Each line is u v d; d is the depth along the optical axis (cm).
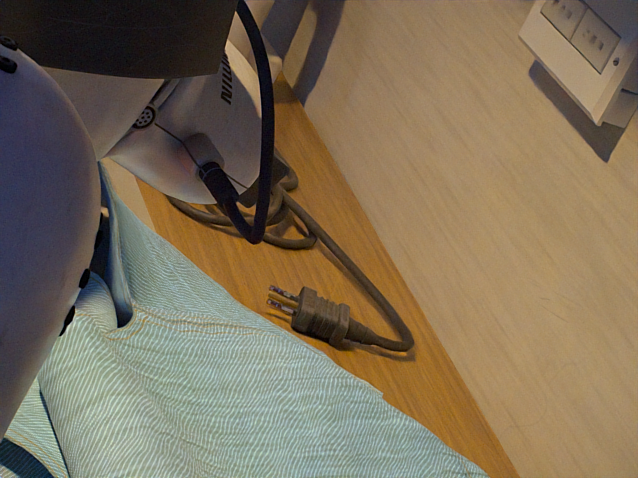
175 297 88.7
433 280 105.0
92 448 65.9
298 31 134.7
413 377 94.9
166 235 96.9
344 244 107.8
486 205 101.5
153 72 36.9
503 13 105.4
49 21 35.1
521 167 98.9
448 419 92.2
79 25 35.4
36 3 34.8
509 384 94.3
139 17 36.0
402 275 108.8
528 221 96.8
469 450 90.0
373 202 115.2
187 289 90.0
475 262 101.0
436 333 103.1
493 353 96.6
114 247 78.5
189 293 89.9
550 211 94.9
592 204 91.4
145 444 65.9
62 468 67.4
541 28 96.0
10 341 29.3
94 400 66.8
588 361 88.1
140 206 96.4
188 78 46.3
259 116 49.9
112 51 36.0
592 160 92.4
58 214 29.3
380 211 113.9
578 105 91.3
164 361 75.7
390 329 99.3
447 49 111.0
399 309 102.6
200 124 47.6
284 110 125.9
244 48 120.8
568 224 93.0
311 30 132.4
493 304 97.9
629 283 86.6
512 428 93.0
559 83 93.4
